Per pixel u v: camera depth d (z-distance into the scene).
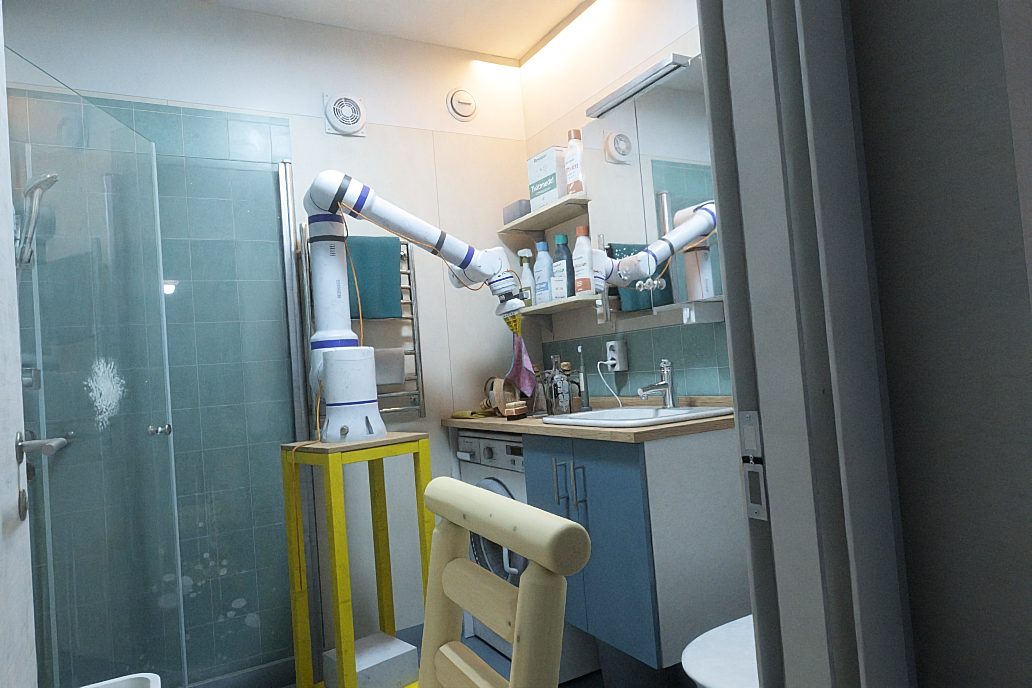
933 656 0.669
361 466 2.579
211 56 2.418
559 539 0.792
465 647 1.033
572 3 2.624
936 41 0.637
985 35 0.600
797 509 0.674
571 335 2.812
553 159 2.589
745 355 0.766
